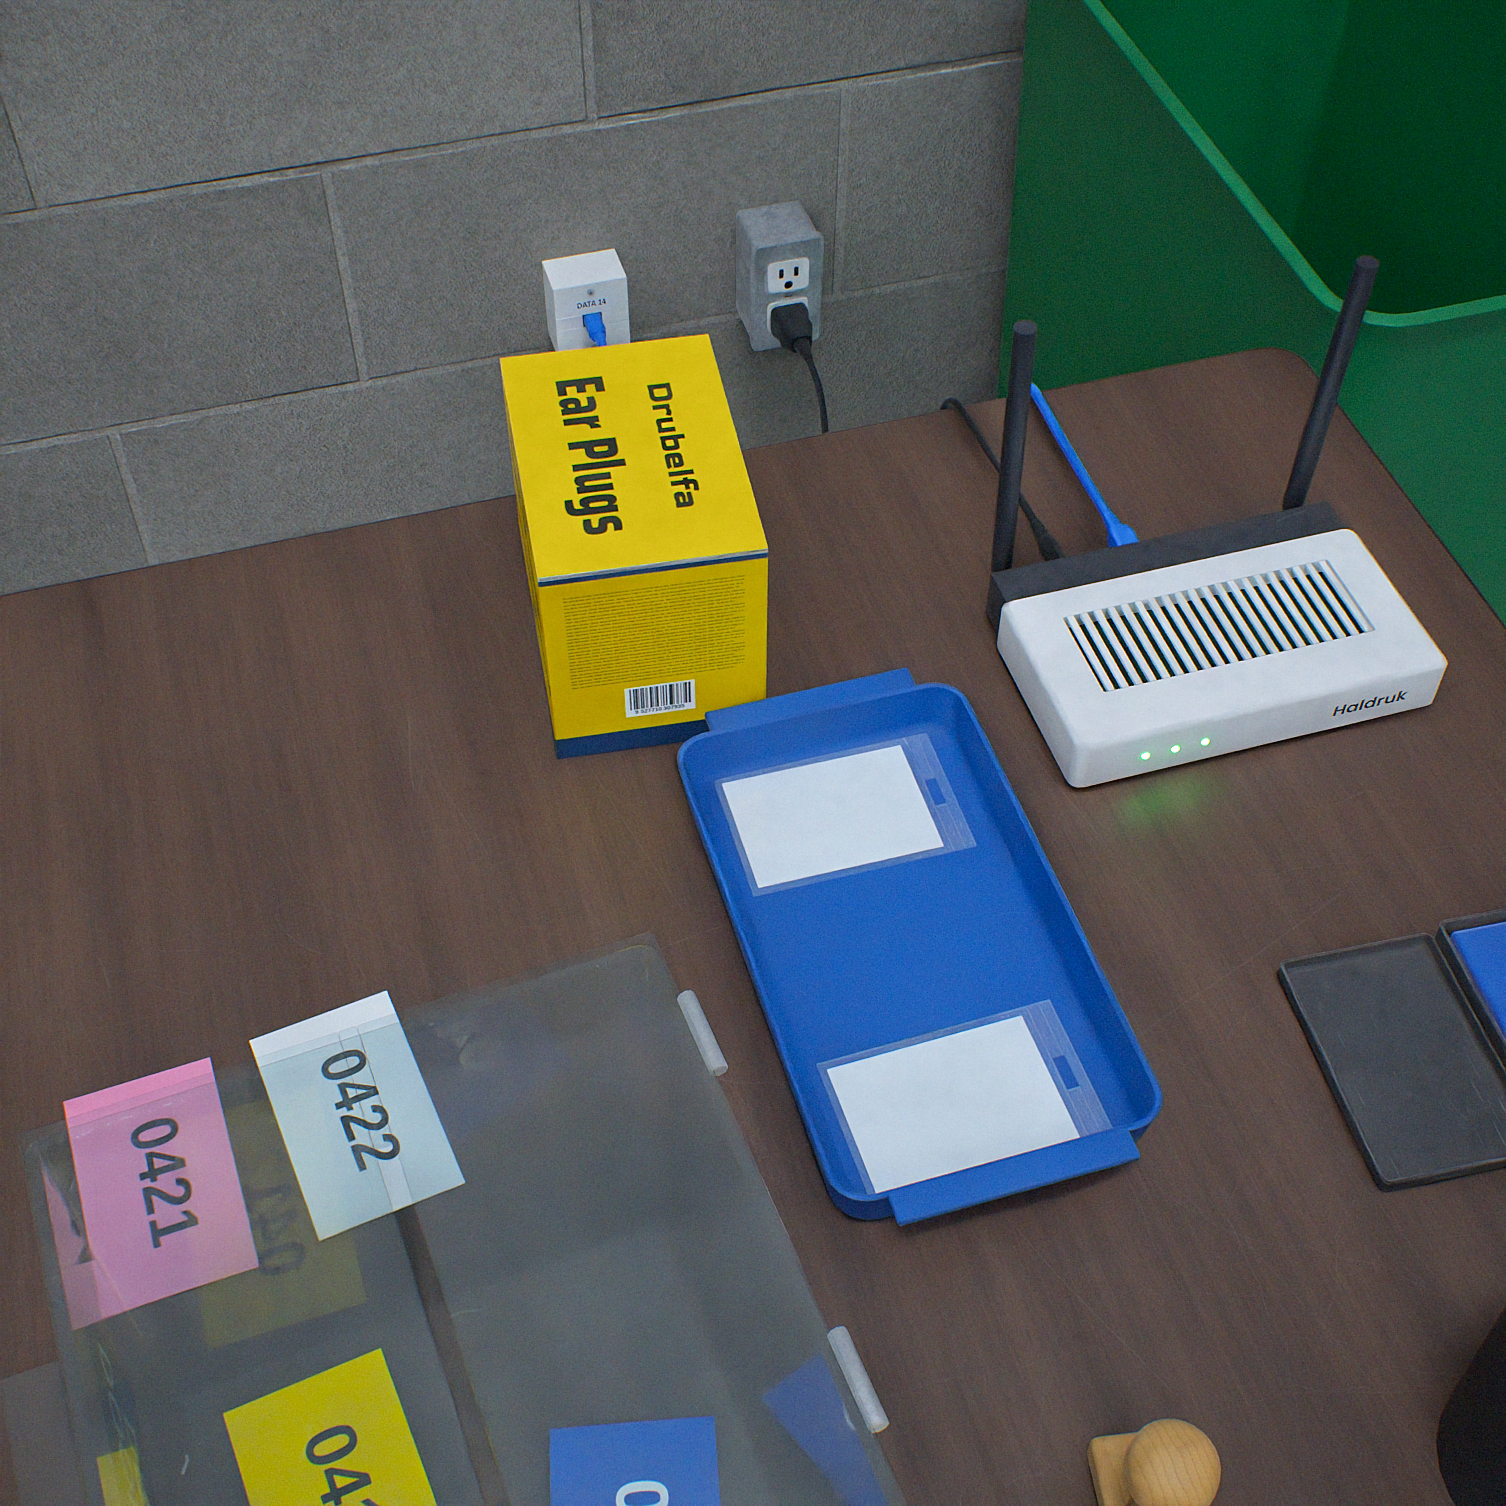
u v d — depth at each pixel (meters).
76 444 1.599
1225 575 0.977
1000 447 1.088
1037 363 1.619
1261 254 1.207
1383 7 1.504
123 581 1.018
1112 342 1.460
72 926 0.879
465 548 1.035
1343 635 0.951
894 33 1.540
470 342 1.638
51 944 0.873
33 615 1.002
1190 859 0.907
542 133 1.515
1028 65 1.489
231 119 1.433
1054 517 1.052
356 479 1.709
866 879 0.894
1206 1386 0.747
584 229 1.590
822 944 0.871
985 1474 0.725
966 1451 0.731
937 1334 0.760
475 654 0.986
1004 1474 0.725
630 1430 0.729
